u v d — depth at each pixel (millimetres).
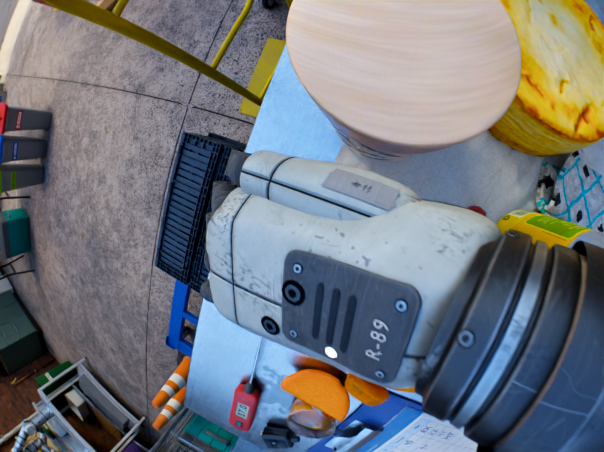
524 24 110
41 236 1936
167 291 1501
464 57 73
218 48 1103
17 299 2646
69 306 2007
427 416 257
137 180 1388
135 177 1388
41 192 1789
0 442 952
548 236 127
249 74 1100
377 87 85
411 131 85
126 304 1661
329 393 262
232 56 1098
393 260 61
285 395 306
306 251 74
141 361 1792
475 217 60
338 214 74
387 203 68
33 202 1885
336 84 88
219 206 98
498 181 194
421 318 56
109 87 1323
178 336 1343
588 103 105
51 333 2437
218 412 353
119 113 1335
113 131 1374
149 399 1941
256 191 87
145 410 2044
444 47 74
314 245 73
